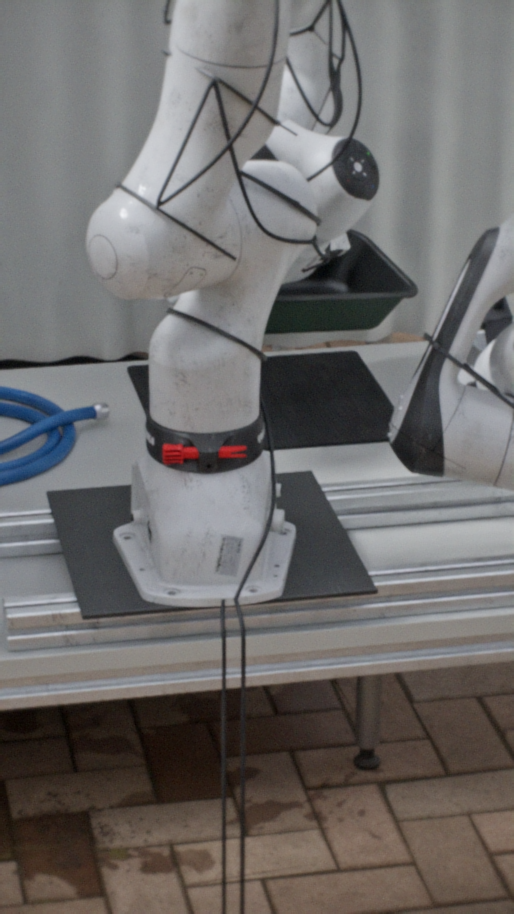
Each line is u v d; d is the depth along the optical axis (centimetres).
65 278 295.3
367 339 305.6
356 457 271.2
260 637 231.0
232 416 230.1
